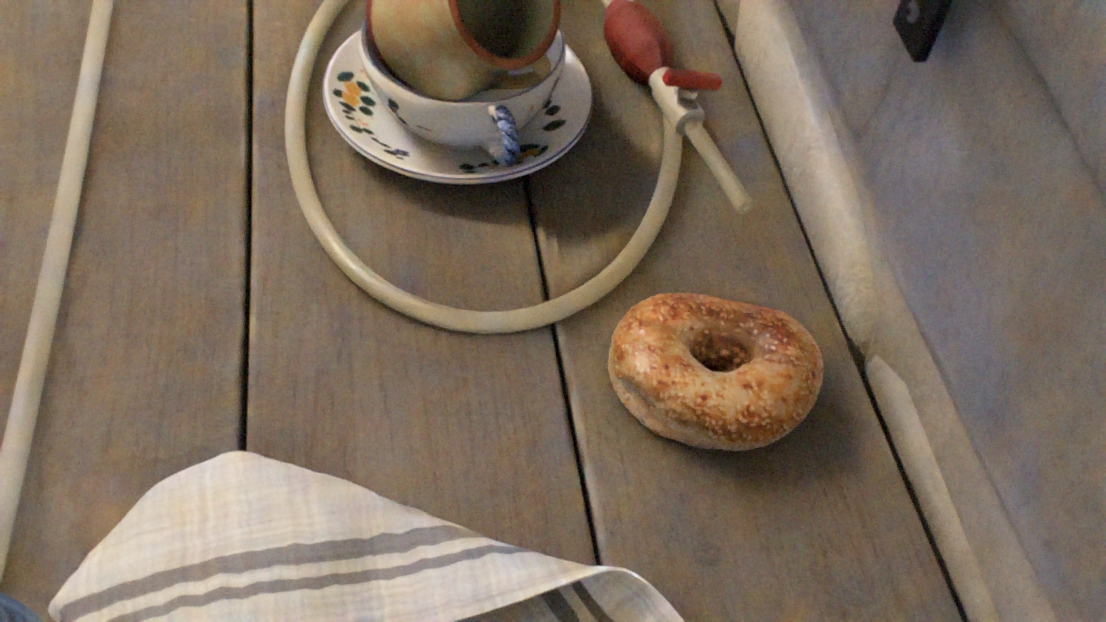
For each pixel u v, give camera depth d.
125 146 0.612
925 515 0.516
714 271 0.585
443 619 0.438
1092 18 0.382
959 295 0.476
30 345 0.526
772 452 0.516
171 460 0.492
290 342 0.537
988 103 0.448
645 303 0.531
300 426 0.508
